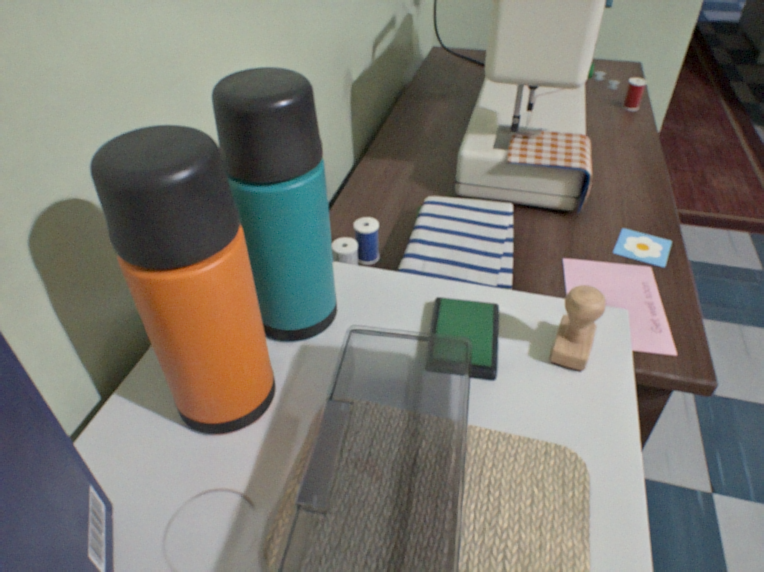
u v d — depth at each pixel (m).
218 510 0.326
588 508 0.320
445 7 1.373
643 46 1.315
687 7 1.243
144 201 0.250
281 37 0.599
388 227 0.756
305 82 0.329
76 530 0.261
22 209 0.318
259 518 0.322
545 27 0.634
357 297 0.467
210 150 0.266
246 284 0.313
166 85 0.425
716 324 1.657
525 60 0.662
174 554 0.307
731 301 1.733
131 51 0.382
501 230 0.681
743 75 3.185
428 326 0.440
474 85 1.140
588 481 0.333
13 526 0.202
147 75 0.402
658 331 0.601
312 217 0.365
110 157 0.257
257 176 0.333
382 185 0.840
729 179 2.293
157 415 0.377
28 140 0.315
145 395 0.390
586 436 0.362
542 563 0.297
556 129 0.804
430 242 0.664
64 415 0.377
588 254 0.707
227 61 0.503
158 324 0.300
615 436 0.362
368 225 0.671
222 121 0.321
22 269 0.325
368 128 0.986
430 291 0.472
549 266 0.689
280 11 0.587
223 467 0.347
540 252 0.711
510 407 0.380
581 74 0.658
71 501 0.264
